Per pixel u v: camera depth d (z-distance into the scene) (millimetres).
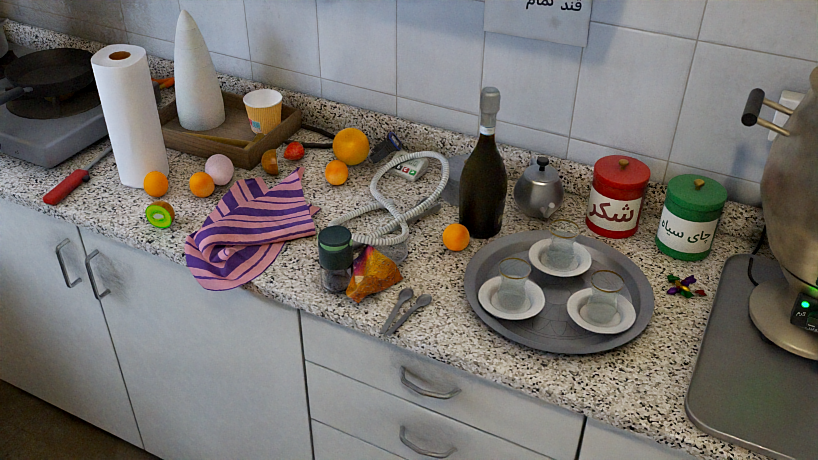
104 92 1524
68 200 1613
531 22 1498
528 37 1517
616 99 1503
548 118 1593
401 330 1306
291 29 1779
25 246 1770
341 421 1550
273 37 1816
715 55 1373
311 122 1878
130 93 1517
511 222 1558
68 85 1737
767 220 1184
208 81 1781
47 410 2283
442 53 1628
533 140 1638
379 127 1788
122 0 1981
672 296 1379
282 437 1689
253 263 1443
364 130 1814
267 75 1888
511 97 1608
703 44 1373
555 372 1231
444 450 1442
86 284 1733
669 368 1239
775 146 1142
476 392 1314
